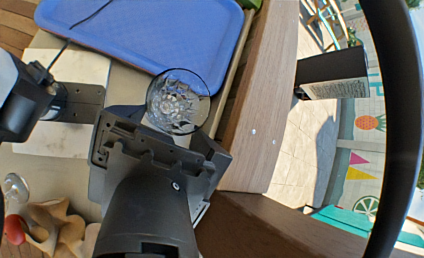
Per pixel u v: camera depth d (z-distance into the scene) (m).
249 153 0.275
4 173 0.098
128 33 0.213
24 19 0.374
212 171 0.106
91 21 0.171
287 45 0.341
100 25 0.182
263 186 0.307
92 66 0.192
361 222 1.369
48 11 0.112
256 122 0.280
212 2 0.300
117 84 0.231
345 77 1.243
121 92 0.236
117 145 0.075
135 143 0.084
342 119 4.067
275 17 0.314
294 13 0.379
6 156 0.104
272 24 0.306
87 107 0.188
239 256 0.157
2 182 0.092
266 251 0.133
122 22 0.203
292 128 2.174
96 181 0.099
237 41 0.331
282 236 0.129
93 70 0.194
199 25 0.288
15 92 0.050
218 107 0.293
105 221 0.052
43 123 0.149
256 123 0.280
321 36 3.199
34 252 0.432
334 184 3.657
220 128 0.334
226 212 0.212
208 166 0.105
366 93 1.254
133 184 0.075
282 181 2.130
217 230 0.211
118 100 0.234
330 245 0.104
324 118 3.092
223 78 0.305
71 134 0.181
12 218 0.082
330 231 0.143
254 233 0.158
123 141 0.079
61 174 0.176
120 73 0.231
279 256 0.118
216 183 0.134
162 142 0.089
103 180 0.101
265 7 0.316
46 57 0.139
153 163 0.087
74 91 0.173
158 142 0.088
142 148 0.086
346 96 1.511
